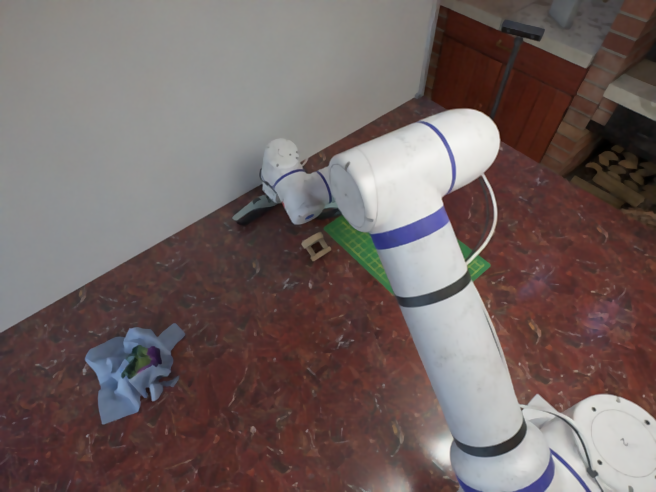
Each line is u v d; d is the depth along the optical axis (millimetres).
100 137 985
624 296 1157
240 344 1102
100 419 996
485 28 2161
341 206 617
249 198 1425
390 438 952
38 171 941
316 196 1110
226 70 1093
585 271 1210
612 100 1828
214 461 934
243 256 1277
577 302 1149
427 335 591
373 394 1013
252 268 1249
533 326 1110
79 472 928
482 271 1217
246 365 1067
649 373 1026
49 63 825
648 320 1111
